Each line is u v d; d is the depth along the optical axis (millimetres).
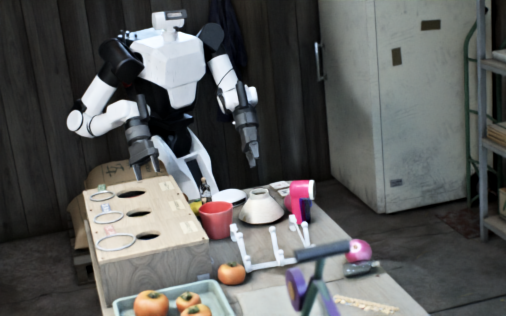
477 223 4383
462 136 4566
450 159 4585
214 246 2535
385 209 4559
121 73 3025
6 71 4545
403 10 4265
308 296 1573
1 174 4691
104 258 2182
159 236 2288
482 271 3869
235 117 2992
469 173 4502
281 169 5153
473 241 4188
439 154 4557
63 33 4571
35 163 4727
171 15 3125
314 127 5140
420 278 3863
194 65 3187
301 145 5151
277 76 4983
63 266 4392
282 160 5142
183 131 3294
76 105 3097
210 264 2263
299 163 5181
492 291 3678
